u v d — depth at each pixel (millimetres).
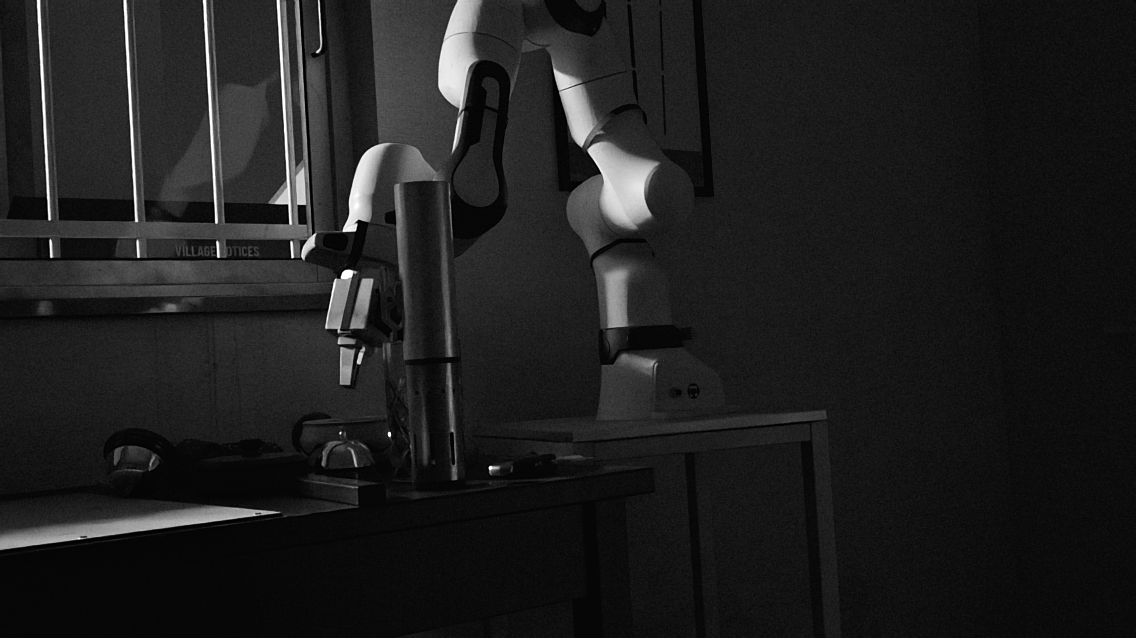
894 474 2966
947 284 3135
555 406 2367
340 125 2212
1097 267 3071
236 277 2089
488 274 2292
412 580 1405
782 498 2729
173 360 1926
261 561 1297
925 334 3069
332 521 1307
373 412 2131
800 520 2760
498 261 2307
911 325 3037
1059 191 3135
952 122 3187
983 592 3152
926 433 3049
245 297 1981
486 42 1879
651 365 2054
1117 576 3056
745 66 2736
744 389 2677
